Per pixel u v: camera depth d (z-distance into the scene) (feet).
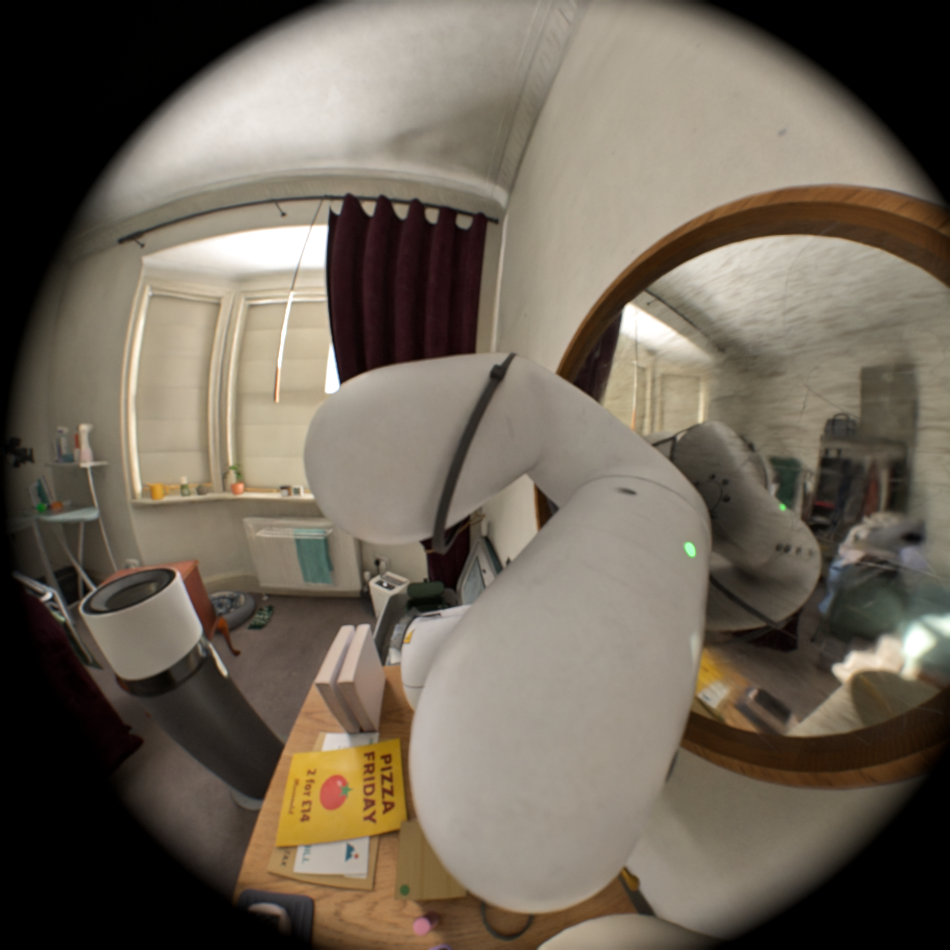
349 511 0.179
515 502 1.992
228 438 3.049
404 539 0.236
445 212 2.411
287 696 1.831
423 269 2.885
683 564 0.178
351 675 0.759
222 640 2.071
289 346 3.395
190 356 2.127
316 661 2.627
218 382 2.717
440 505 0.202
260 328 3.020
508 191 2.493
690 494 0.264
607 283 0.738
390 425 0.185
